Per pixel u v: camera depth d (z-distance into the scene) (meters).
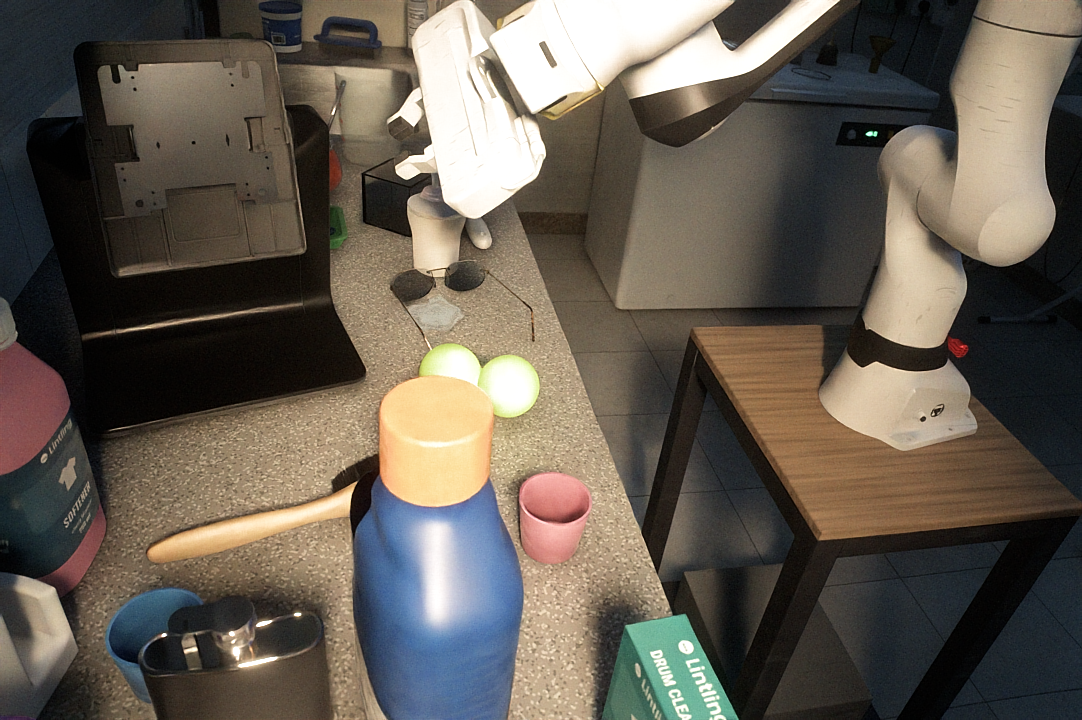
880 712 1.561
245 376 0.766
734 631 1.388
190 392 0.736
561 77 0.590
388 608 0.386
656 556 1.496
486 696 0.420
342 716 0.505
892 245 0.974
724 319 2.824
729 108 0.682
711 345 1.202
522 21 0.568
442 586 0.382
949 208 0.867
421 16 1.848
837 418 1.073
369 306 0.926
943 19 2.988
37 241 0.918
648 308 2.759
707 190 2.536
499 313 0.945
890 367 1.010
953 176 0.860
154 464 0.673
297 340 0.826
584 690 0.540
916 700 1.247
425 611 0.379
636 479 2.056
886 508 0.935
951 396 1.049
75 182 0.672
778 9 2.935
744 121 2.424
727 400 1.124
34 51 0.953
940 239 0.974
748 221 2.637
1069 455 2.363
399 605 0.382
